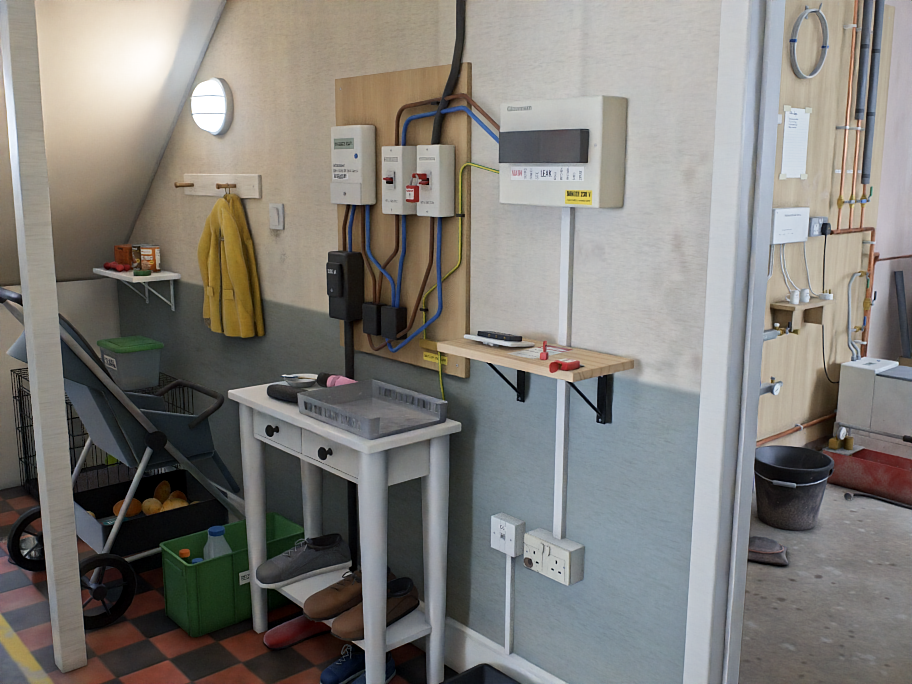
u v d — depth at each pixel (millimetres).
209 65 3233
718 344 1761
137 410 2779
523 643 2324
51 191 3485
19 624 2774
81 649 2529
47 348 2351
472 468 2394
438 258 2313
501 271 2219
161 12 2985
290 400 2462
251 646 2657
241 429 2630
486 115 2138
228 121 3147
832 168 4164
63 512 2440
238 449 3424
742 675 2510
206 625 2719
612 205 1886
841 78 4101
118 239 3935
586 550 2116
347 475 2255
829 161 4135
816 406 4399
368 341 2588
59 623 2476
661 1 1781
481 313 2293
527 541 2183
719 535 1826
